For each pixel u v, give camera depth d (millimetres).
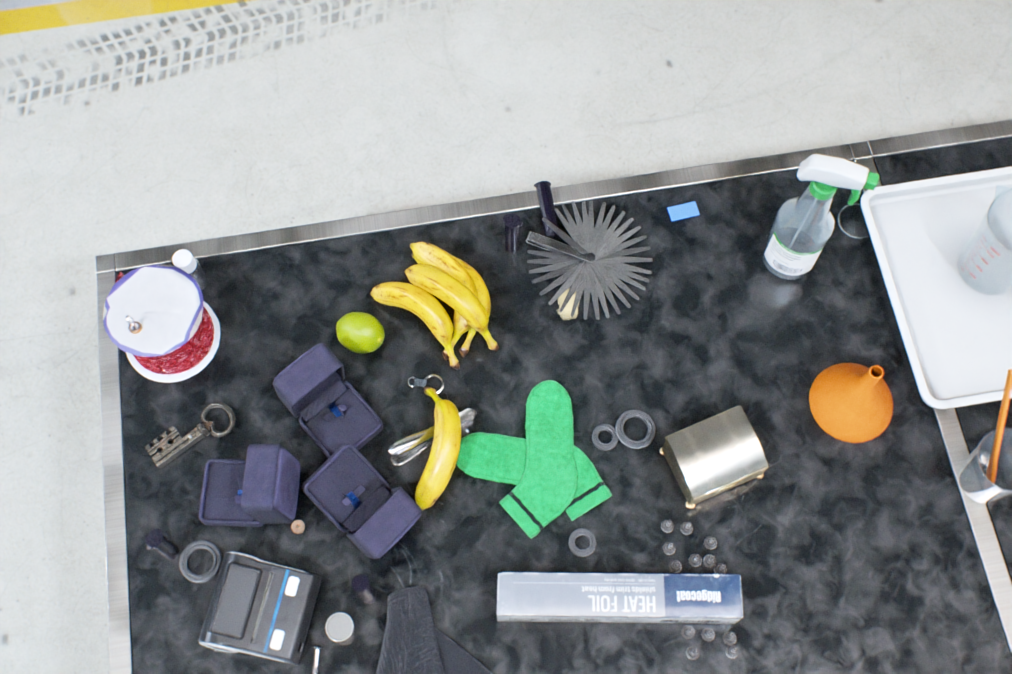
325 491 1583
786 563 1584
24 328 2609
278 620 1517
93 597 2383
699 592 1516
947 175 1810
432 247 1693
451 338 1668
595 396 1676
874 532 1599
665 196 1798
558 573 1527
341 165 2763
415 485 1627
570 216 1761
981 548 1590
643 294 1736
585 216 1763
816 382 1672
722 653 1539
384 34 2904
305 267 1756
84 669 2329
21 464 2490
